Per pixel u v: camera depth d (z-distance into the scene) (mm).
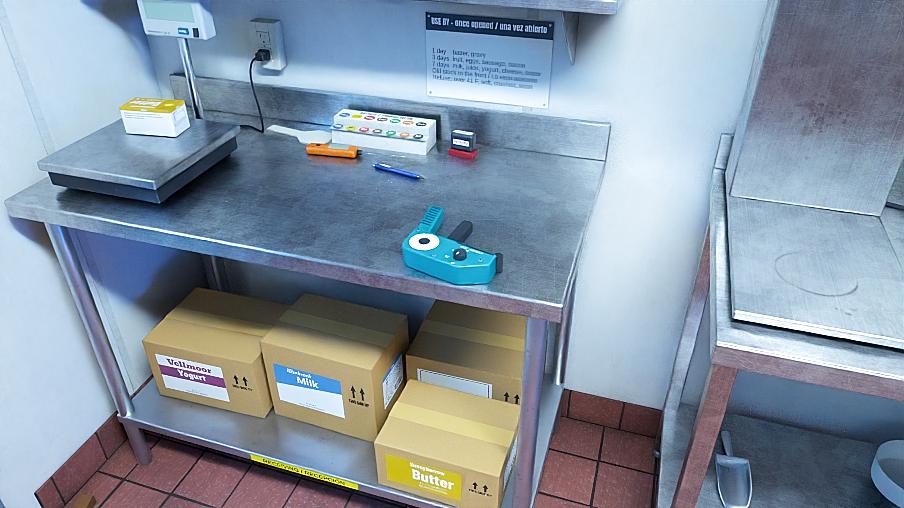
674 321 1754
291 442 1722
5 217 1492
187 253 2124
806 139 1208
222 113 1822
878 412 1705
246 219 1339
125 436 1977
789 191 1267
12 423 1600
